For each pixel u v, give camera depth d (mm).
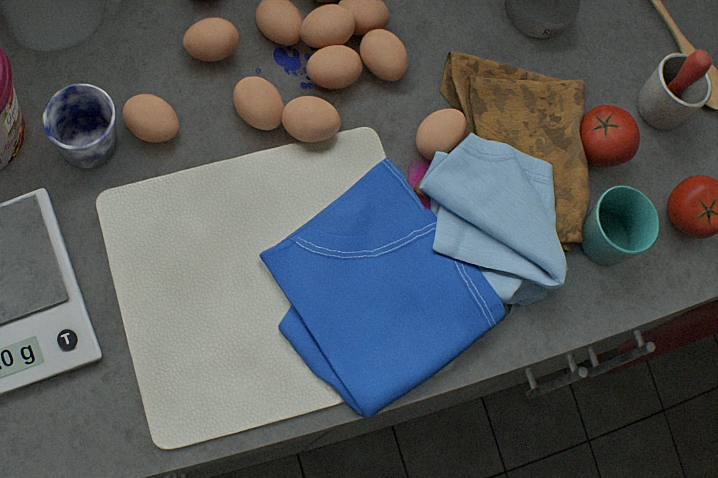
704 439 1531
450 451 1539
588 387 1577
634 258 733
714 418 1546
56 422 685
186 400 687
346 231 729
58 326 692
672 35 822
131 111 741
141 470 671
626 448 1531
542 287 711
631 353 855
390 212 735
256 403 686
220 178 757
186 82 797
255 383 692
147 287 722
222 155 770
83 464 673
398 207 735
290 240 731
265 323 710
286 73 800
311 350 692
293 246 729
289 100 790
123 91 794
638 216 712
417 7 828
